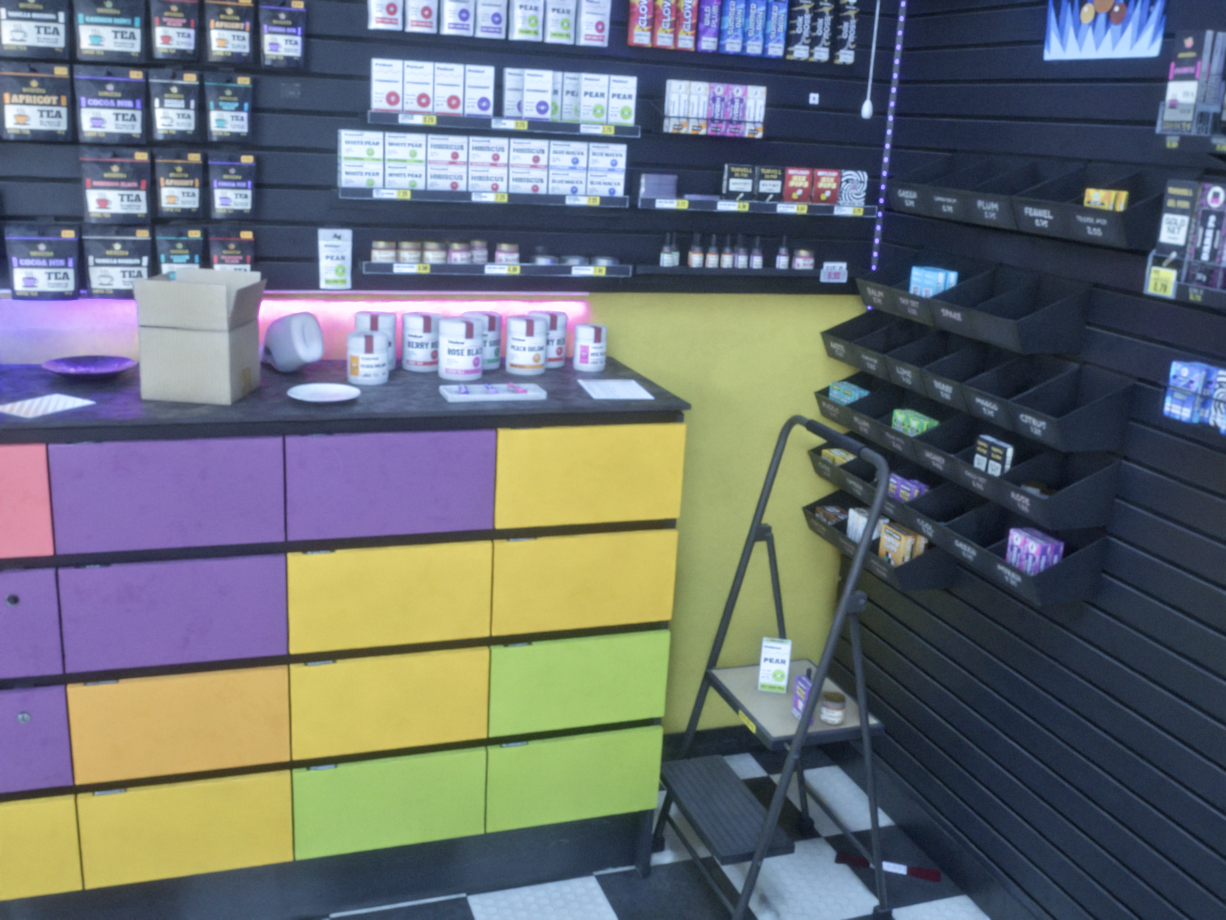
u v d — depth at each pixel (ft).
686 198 8.862
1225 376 6.118
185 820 7.523
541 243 8.853
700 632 10.366
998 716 8.557
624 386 8.290
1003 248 8.303
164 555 7.159
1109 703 7.493
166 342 7.071
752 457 10.054
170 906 7.904
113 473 6.787
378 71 7.871
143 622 7.083
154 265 7.984
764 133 9.208
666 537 8.136
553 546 7.865
